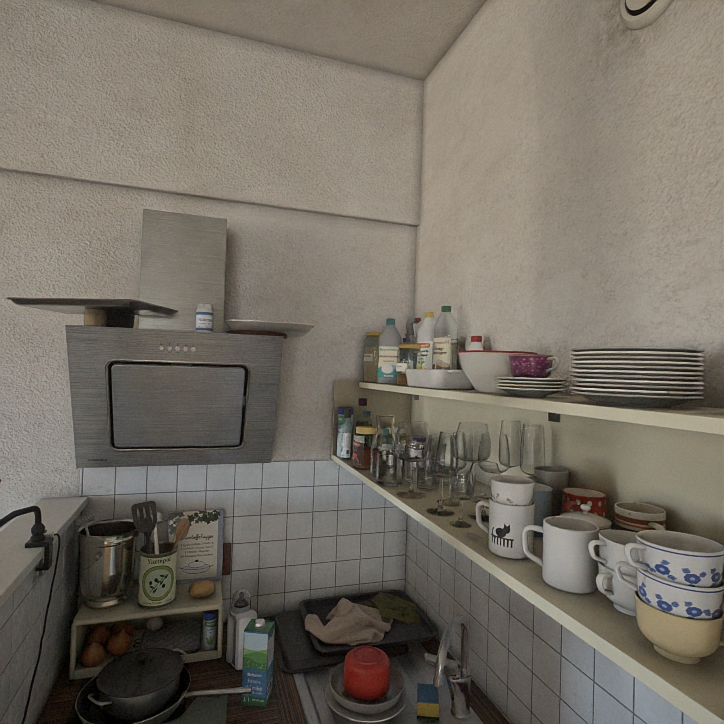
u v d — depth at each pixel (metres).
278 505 1.825
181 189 1.706
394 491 1.326
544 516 0.980
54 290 1.608
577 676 1.078
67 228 1.621
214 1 1.606
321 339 1.890
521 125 1.362
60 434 1.609
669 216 0.914
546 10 1.278
